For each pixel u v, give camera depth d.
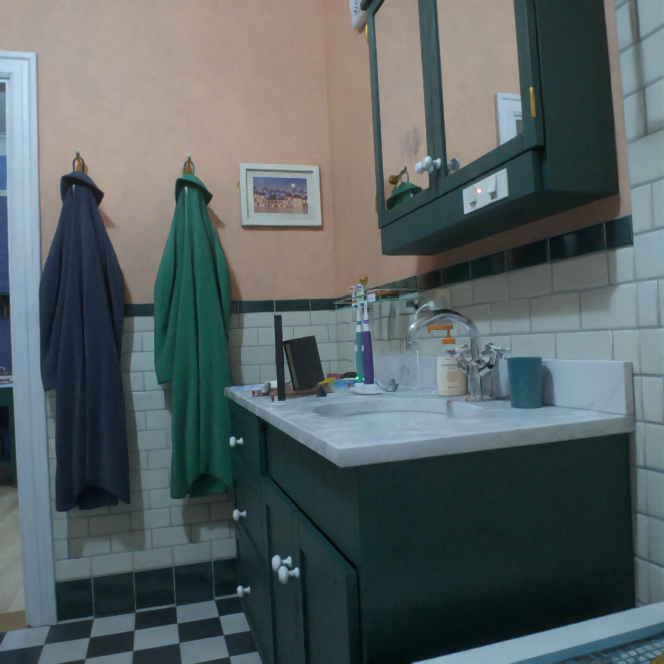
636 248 0.941
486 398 1.256
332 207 2.527
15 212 2.135
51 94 2.206
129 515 2.231
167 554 2.266
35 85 2.165
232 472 2.040
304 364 1.713
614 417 0.945
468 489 0.876
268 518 1.429
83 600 2.169
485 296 1.382
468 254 1.467
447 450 0.852
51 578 2.121
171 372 2.158
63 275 2.055
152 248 2.300
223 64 2.408
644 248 0.925
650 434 0.927
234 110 2.415
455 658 0.754
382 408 1.431
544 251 1.163
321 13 2.544
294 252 2.470
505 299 1.307
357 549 0.835
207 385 2.177
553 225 1.152
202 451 2.167
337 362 2.499
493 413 1.062
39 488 2.132
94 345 2.063
